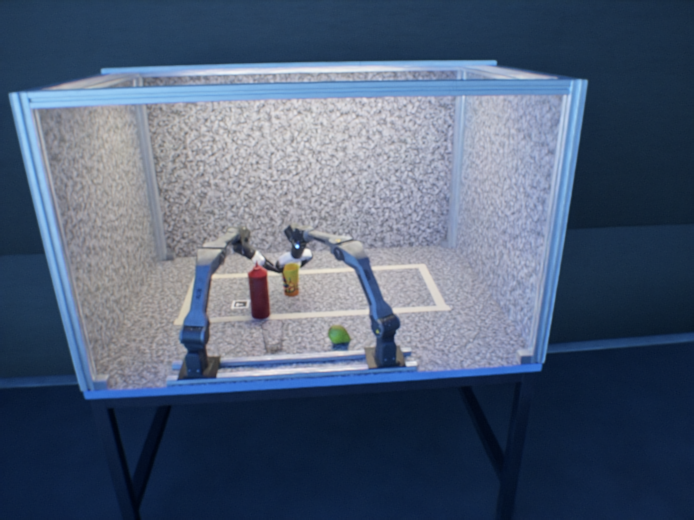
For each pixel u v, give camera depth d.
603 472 2.356
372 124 2.518
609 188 2.955
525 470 2.381
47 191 1.417
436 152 2.599
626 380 2.985
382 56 2.563
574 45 2.630
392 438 2.592
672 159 2.925
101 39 2.405
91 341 1.763
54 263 1.498
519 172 1.913
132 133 2.307
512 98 1.939
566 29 2.596
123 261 2.125
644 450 2.473
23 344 2.965
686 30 2.652
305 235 1.983
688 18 2.629
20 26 2.346
